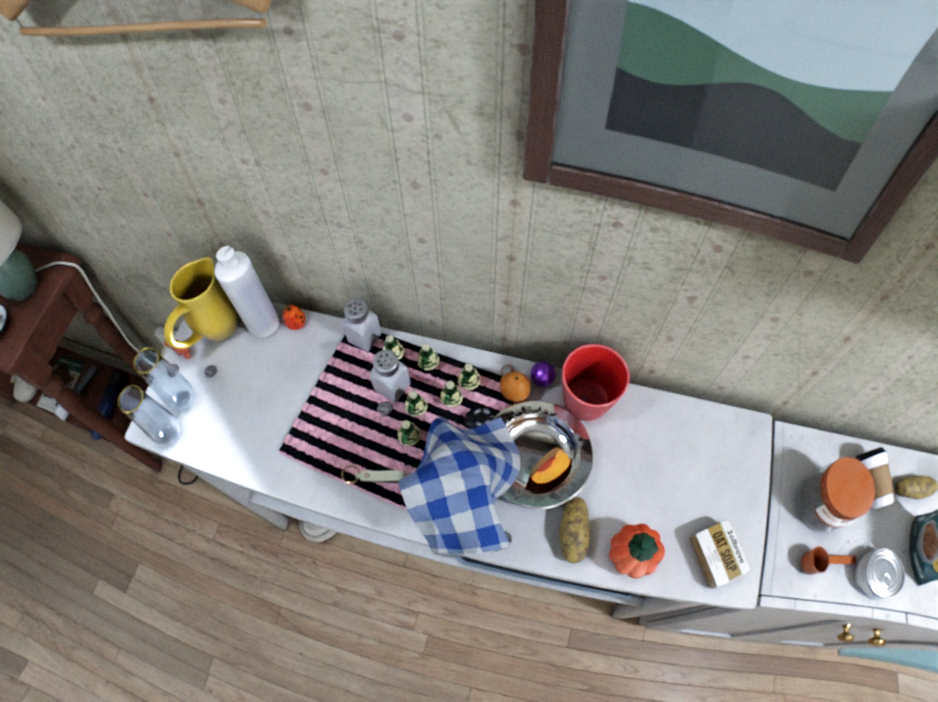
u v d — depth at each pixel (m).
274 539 1.596
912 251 0.545
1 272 0.993
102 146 0.794
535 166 0.606
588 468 0.863
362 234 0.836
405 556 1.575
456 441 0.774
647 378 0.967
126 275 1.192
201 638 1.427
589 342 0.921
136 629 1.424
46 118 0.759
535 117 0.549
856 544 0.807
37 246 1.208
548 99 0.526
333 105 0.632
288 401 0.955
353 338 0.979
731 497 0.851
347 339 1.000
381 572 1.550
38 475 1.671
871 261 0.584
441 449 0.760
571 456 0.894
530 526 0.842
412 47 0.538
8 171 0.932
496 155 0.639
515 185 0.672
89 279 1.281
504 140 0.617
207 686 1.351
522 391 0.908
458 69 0.549
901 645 0.973
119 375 1.646
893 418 0.847
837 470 0.783
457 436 0.790
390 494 0.867
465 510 0.710
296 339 1.018
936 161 0.442
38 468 1.685
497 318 0.934
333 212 0.808
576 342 0.931
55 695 1.302
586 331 0.896
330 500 0.866
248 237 0.922
